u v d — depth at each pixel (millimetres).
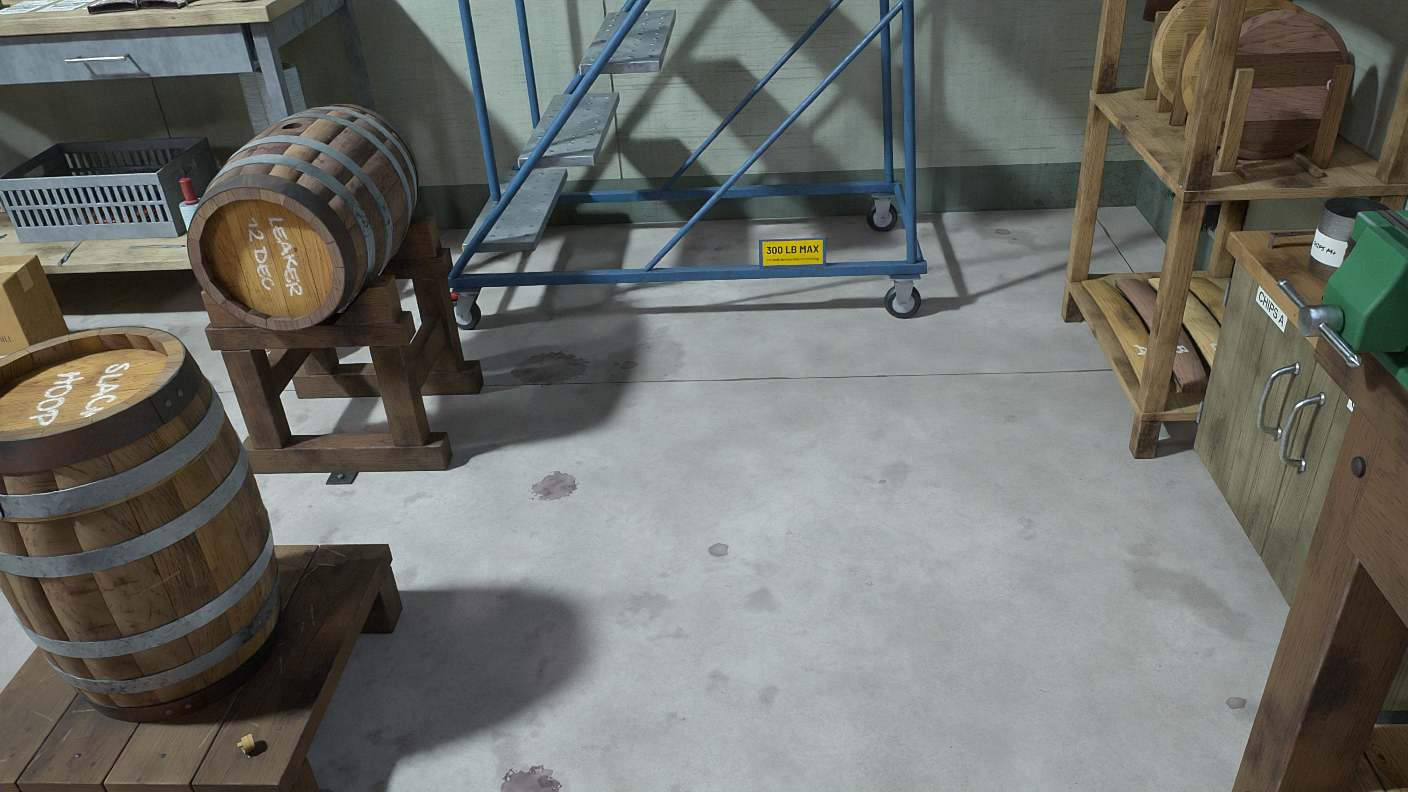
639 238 3513
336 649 1758
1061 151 3431
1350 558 1142
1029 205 3533
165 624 1534
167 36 2671
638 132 3459
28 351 1577
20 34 2664
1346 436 1145
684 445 2475
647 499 2307
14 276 2765
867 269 2863
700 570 2102
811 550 2134
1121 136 3397
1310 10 2341
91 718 1657
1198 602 1951
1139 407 2288
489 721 1804
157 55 2698
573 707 1820
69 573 1443
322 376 2709
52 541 1421
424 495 2363
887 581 2045
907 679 1833
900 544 2135
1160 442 2382
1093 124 2584
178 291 3358
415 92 3421
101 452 1404
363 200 2167
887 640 1913
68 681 1604
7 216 3396
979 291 3056
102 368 1582
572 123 2999
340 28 3225
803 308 3026
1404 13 1992
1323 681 1224
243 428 2643
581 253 3435
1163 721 1726
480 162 3537
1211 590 1975
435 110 3449
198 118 3497
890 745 1716
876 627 1943
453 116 3457
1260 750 1370
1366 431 1105
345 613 1831
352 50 3258
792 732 1749
